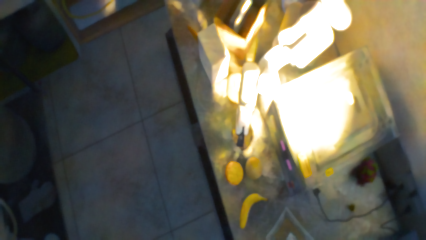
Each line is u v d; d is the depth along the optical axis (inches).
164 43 100.97
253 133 65.92
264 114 67.78
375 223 63.13
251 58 70.35
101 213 90.00
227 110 67.89
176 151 93.99
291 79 69.45
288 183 61.22
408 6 49.93
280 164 64.51
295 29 55.57
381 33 59.15
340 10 48.29
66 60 99.49
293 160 55.57
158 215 90.16
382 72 62.19
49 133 94.66
